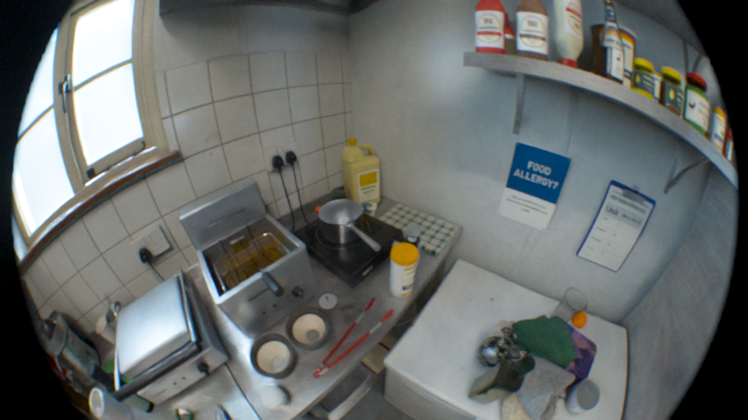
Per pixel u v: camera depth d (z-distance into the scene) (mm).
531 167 600
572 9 175
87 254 235
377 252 693
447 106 722
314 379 387
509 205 708
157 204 466
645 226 332
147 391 166
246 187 569
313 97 835
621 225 401
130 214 385
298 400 336
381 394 943
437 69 676
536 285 739
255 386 346
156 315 298
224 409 268
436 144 824
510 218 724
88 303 210
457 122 725
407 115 850
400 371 450
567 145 489
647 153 277
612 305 473
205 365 311
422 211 1007
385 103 892
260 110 677
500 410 306
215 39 437
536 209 638
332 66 841
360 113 1009
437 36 608
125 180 337
